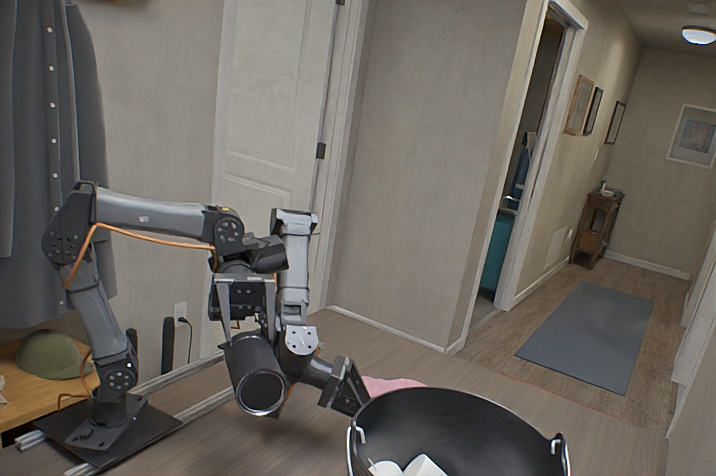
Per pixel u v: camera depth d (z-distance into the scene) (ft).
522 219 13.560
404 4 9.818
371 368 4.979
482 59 9.404
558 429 4.595
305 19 9.947
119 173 6.637
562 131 13.619
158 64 6.622
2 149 4.701
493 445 3.295
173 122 7.075
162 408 3.891
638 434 4.757
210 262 3.437
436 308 10.850
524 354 12.037
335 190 10.639
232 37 7.394
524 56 9.576
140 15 6.212
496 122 9.525
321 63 9.992
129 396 3.747
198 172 7.684
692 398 7.830
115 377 3.285
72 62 5.053
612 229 21.974
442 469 3.413
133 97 6.477
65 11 4.867
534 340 12.886
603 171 21.279
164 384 4.123
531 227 13.770
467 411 3.342
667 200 21.272
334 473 3.582
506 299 14.414
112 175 6.564
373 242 11.187
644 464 4.337
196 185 7.725
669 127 20.696
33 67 4.719
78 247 2.928
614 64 16.685
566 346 12.904
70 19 4.920
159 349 8.083
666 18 14.862
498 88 9.386
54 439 3.277
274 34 10.275
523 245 13.895
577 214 19.261
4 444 5.514
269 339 3.095
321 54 9.951
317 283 11.312
